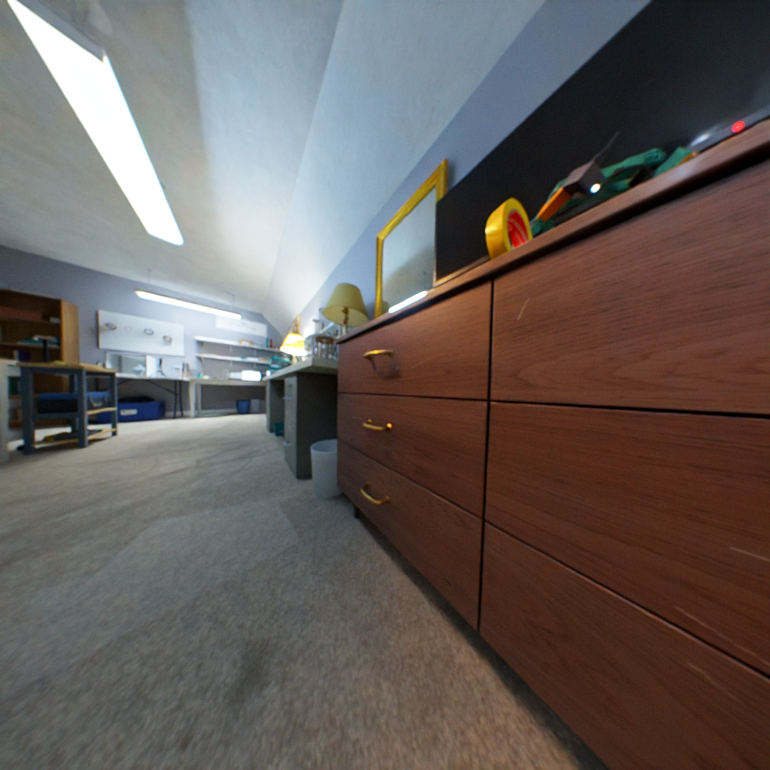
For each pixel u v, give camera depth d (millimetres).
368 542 610
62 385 2233
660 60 362
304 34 806
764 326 130
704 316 147
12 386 2075
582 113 448
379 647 360
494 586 273
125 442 1606
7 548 554
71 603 419
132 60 877
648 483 168
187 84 946
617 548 183
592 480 196
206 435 1893
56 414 1353
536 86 566
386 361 478
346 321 1225
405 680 319
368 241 1335
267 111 1038
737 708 137
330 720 278
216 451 1433
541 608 230
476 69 685
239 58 868
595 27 470
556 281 218
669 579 160
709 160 140
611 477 186
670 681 159
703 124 329
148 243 2026
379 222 1227
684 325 154
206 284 2833
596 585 194
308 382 1045
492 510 276
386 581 486
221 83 942
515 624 252
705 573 147
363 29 756
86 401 1448
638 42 383
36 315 2118
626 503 178
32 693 296
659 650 164
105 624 384
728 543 140
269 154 1232
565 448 213
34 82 943
